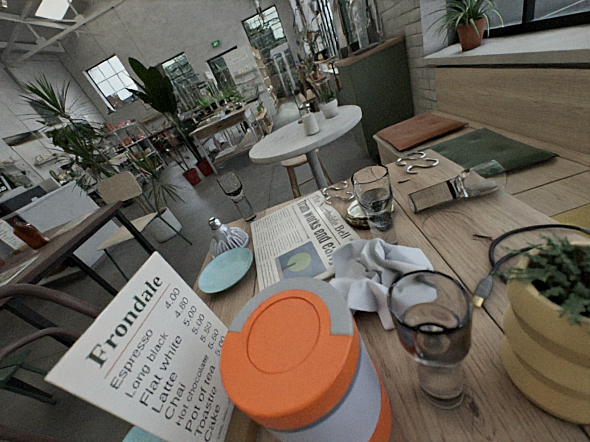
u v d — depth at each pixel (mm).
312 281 200
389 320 287
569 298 146
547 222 325
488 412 205
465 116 1373
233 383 156
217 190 3526
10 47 7389
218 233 540
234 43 9429
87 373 154
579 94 783
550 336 143
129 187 2031
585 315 141
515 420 196
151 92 3594
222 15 8977
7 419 1449
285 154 1060
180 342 222
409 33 1685
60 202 2723
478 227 360
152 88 3569
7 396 1617
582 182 736
